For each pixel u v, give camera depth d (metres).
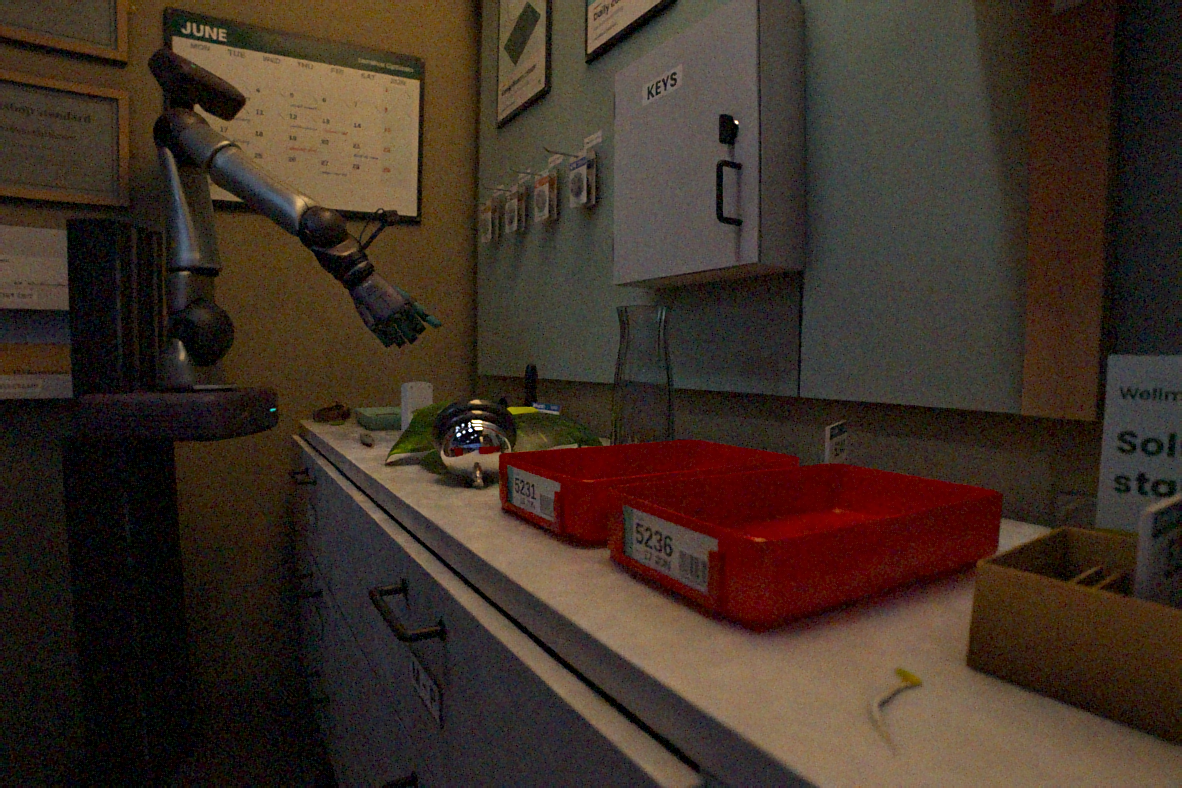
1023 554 0.318
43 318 1.264
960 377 0.605
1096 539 0.337
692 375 0.954
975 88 0.574
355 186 1.565
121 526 1.060
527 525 0.570
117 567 1.065
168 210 1.069
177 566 1.215
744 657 0.314
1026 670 0.272
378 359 1.640
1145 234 0.467
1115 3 0.459
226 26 1.386
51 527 1.297
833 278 0.732
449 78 1.673
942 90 0.603
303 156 1.496
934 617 0.357
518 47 1.410
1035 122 0.510
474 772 0.463
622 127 0.944
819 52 0.727
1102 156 0.470
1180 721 0.227
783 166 0.737
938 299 0.621
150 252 1.131
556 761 0.345
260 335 1.492
